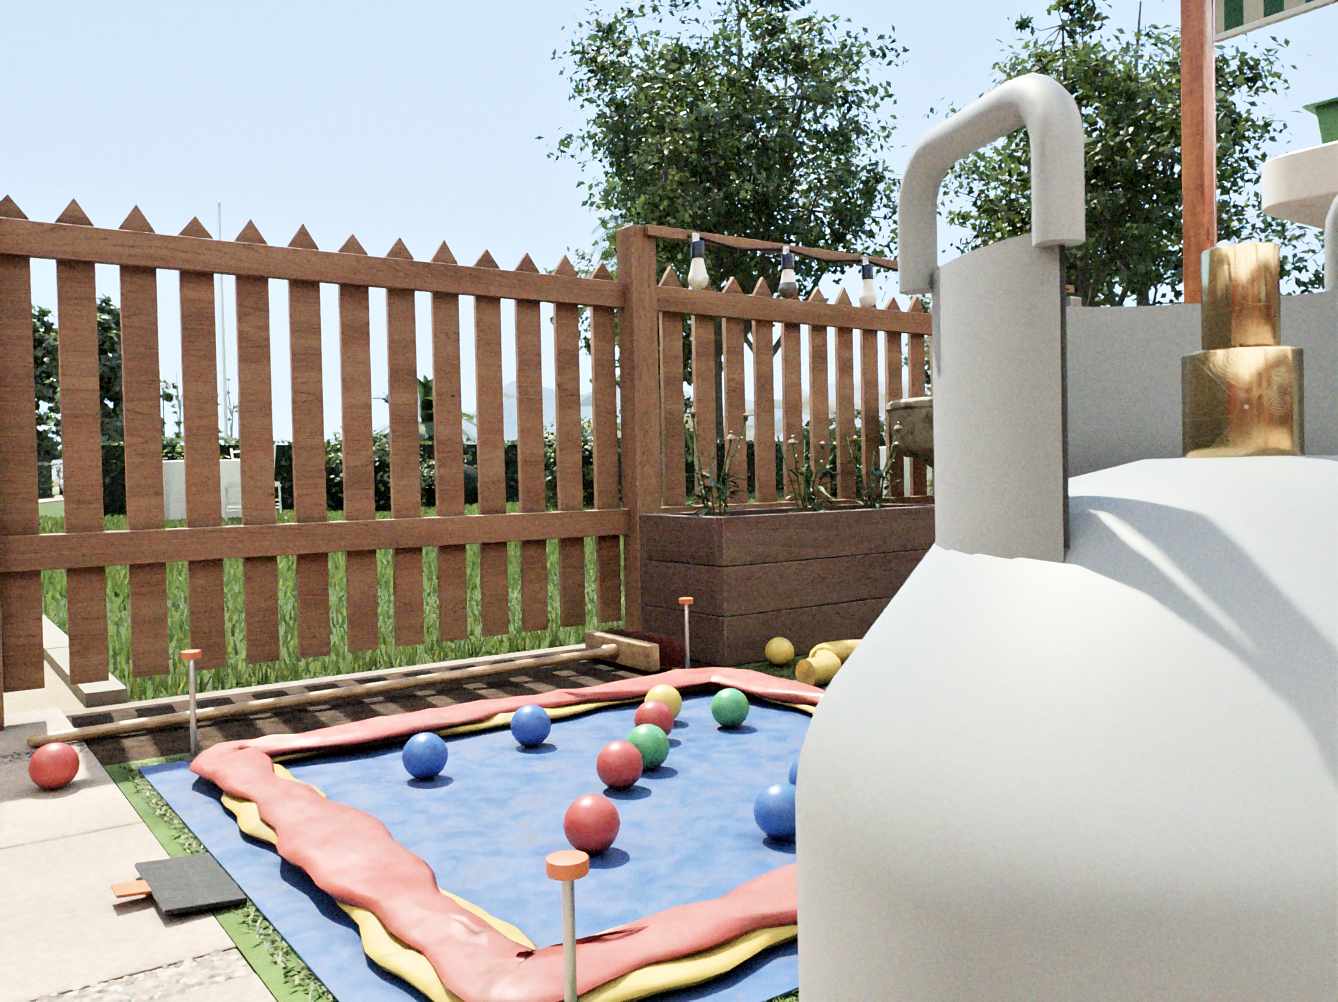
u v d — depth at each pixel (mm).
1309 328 427
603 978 920
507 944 976
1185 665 262
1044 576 301
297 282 2444
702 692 2248
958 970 270
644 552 2821
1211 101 4573
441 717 1906
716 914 1021
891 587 2890
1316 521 270
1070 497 327
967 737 286
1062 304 300
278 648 2422
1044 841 257
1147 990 238
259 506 2397
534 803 1509
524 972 914
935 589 341
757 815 1327
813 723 370
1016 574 309
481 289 2680
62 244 2143
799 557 2693
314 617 2469
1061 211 291
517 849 1325
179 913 1160
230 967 1032
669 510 3022
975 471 330
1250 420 341
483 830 1399
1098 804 253
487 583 2726
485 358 2720
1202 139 4544
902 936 286
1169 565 279
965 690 297
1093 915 245
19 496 2127
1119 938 241
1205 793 243
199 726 2060
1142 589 278
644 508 2924
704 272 2958
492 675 2525
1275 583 264
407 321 2598
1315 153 948
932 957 277
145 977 1015
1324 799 233
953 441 345
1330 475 304
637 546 2919
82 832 1441
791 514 2677
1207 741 249
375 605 2554
